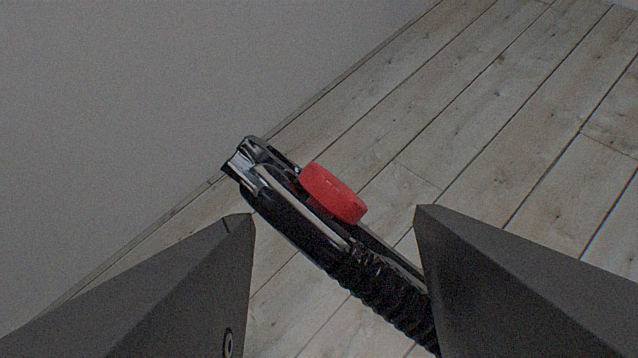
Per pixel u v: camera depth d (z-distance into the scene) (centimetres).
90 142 37.4
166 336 5.6
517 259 6.4
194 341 6.7
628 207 47.1
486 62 63.2
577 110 56.2
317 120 58.8
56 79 31.9
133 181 44.2
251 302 43.9
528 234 46.1
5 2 26.7
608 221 46.2
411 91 60.8
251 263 11.7
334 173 53.1
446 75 62.2
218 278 8.3
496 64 62.8
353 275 10.1
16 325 43.5
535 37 65.8
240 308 10.1
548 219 47.0
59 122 34.1
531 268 5.9
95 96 35.2
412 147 54.6
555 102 57.3
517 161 52.0
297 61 53.7
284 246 47.5
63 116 34.1
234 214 11.8
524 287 5.4
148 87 38.7
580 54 62.7
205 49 41.2
